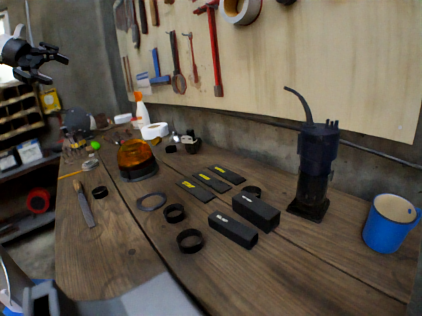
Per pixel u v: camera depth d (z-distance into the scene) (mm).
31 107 1566
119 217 468
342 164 447
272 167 629
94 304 165
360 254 288
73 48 1681
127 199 543
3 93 1254
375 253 280
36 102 1588
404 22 223
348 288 238
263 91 544
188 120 973
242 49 542
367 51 299
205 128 879
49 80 370
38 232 1630
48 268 1226
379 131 336
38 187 1800
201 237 365
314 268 287
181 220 442
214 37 608
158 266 329
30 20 1296
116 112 2206
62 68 1675
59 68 1655
